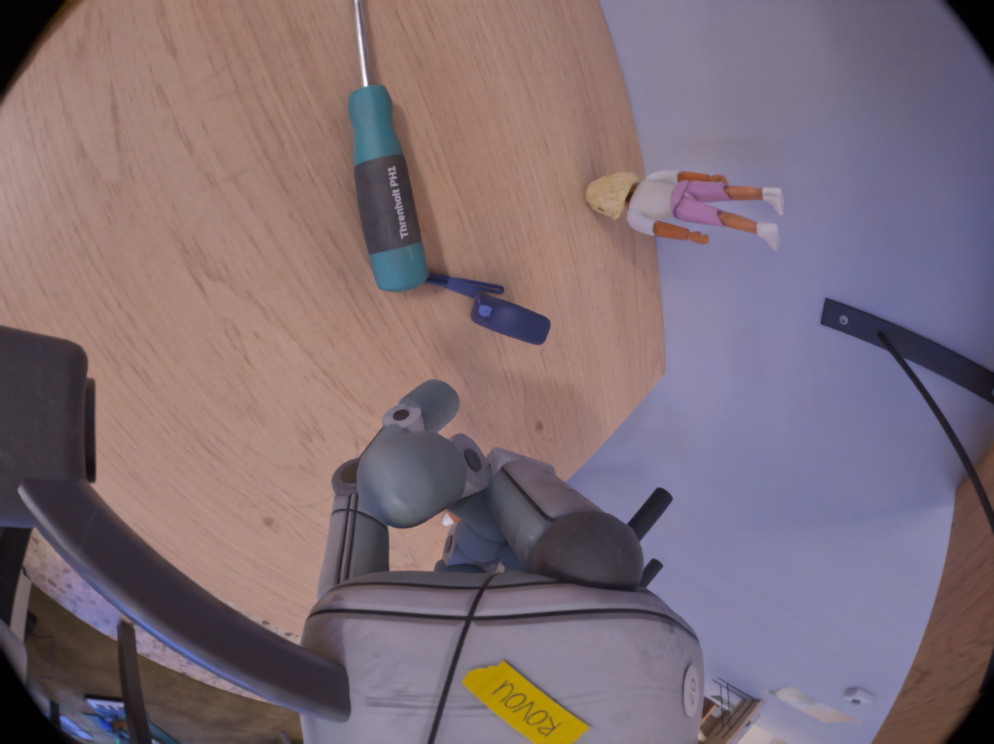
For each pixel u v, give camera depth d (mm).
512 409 272
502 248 219
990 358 93
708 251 286
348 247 162
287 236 141
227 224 121
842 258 187
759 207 223
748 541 471
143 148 80
